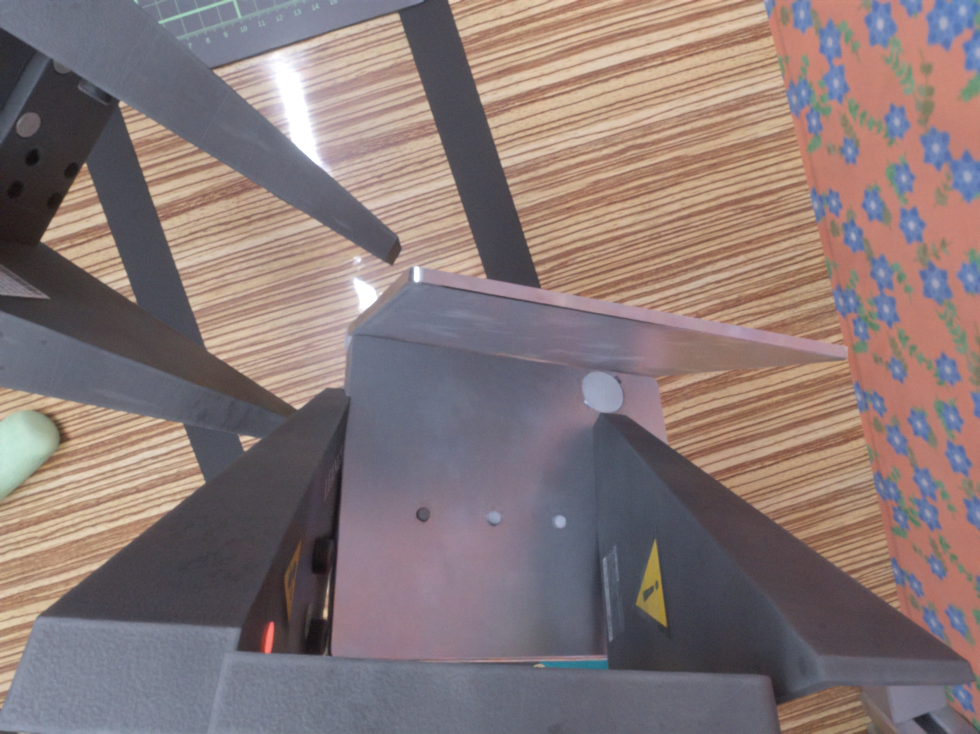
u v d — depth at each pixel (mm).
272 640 80
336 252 371
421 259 375
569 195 375
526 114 367
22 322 112
